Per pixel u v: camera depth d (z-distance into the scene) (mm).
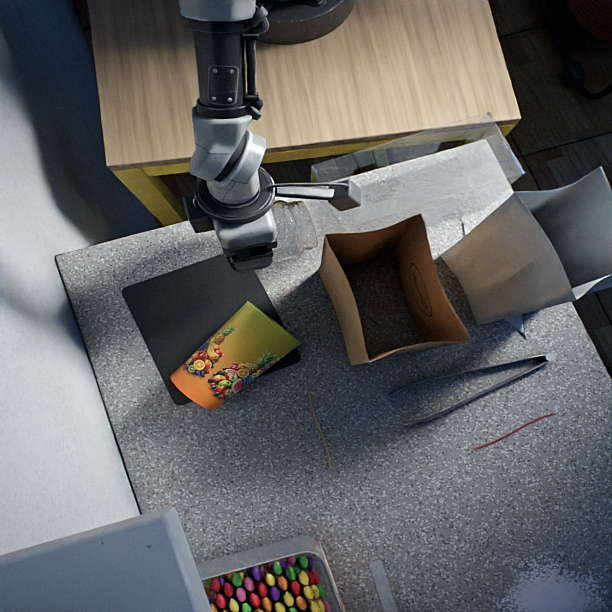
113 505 544
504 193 656
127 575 213
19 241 580
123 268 649
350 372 620
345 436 606
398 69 674
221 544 588
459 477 596
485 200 655
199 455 606
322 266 599
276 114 666
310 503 594
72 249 737
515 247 477
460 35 681
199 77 364
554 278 432
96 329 636
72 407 543
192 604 210
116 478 577
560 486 592
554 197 479
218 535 590
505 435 603
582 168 1552
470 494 592
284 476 600
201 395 555
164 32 691
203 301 638
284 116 666
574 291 440
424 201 656
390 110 664
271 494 597
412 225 516
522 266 481
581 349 619
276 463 603
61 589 212
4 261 527
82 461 517
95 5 701
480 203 654
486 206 653
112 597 211
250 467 603
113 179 1198
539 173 1552
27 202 648
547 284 446
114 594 211
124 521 227
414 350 606
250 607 548
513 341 622
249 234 481
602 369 614
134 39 690
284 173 1570
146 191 753
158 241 654
